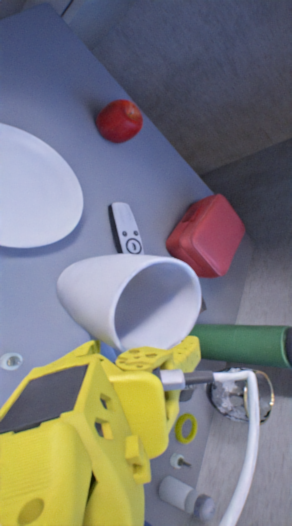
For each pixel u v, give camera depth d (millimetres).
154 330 232
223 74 1126
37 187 411
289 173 1075
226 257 595
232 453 546
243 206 1108
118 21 1080
